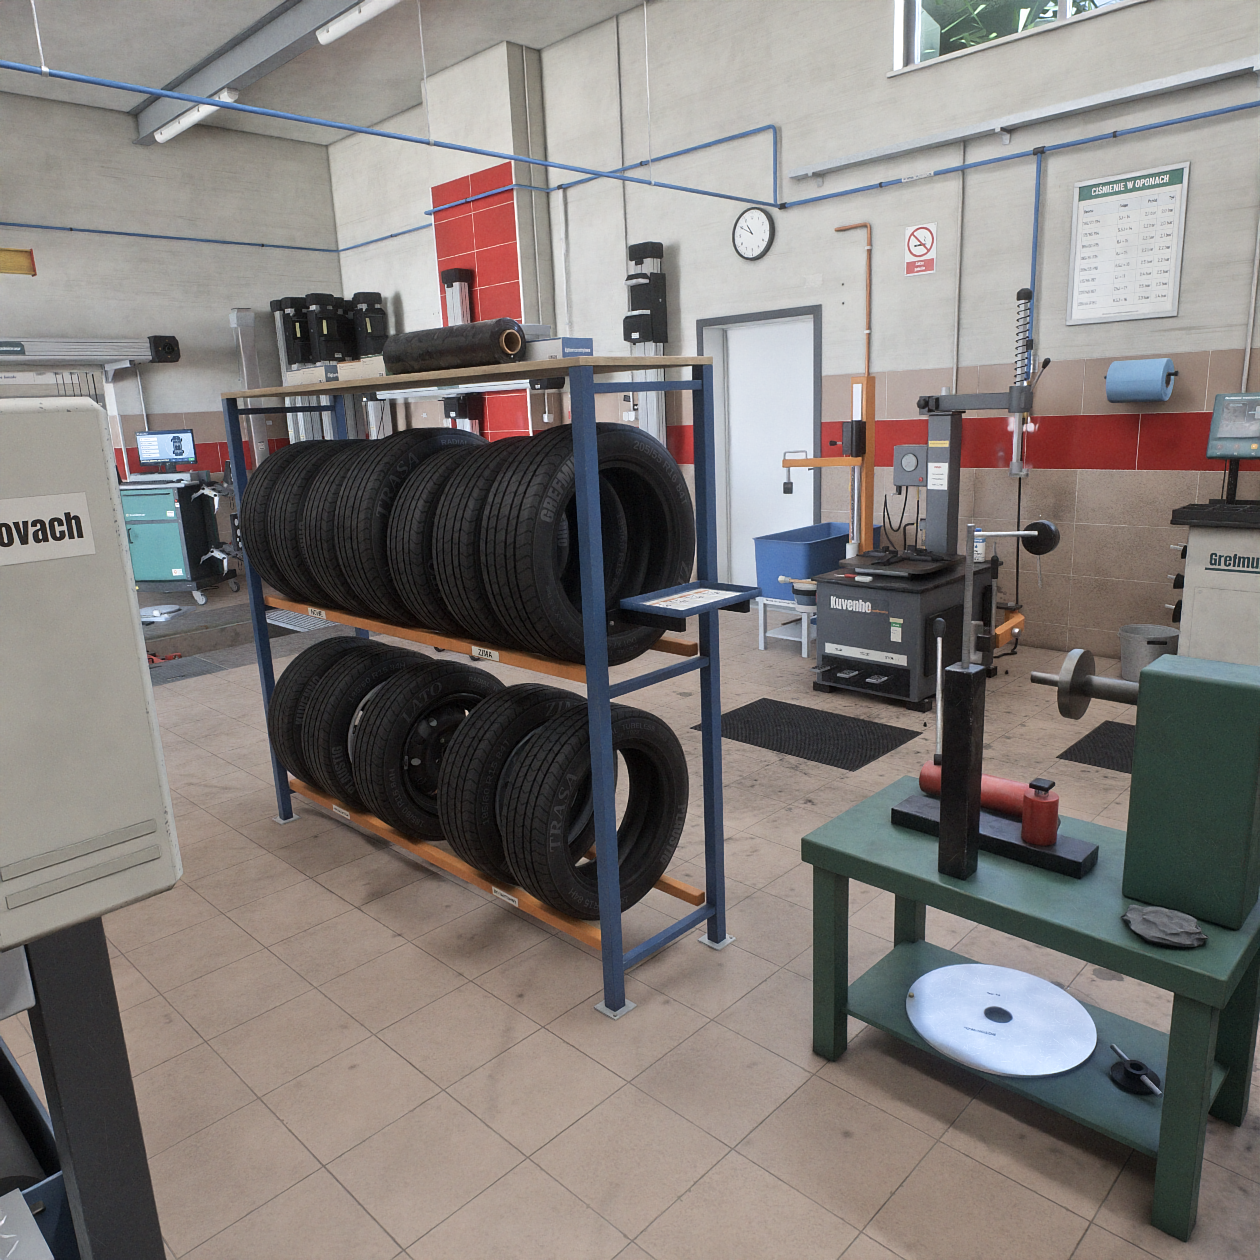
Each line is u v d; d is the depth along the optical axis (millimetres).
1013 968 2574
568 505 2826
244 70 7141
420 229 9097
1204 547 4189
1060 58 4994
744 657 5791
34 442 739
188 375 9240
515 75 7441
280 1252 1805
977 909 1876
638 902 3008
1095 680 1851
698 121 6649
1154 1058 2013
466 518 2416
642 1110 2123
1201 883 1734
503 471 2343
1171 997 2422
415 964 2729
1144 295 4929
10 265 5874
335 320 9316
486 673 3239
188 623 7573
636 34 6876
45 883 785
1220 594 4177
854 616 4787
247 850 3507
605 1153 2006
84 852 803
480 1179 1954
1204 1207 1806
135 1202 1204
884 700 4858
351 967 2729
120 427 8867
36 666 760
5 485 729
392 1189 1939
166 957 2827
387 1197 1920
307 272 9947
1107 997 2434
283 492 3123
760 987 2545
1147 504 5115
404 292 9476
